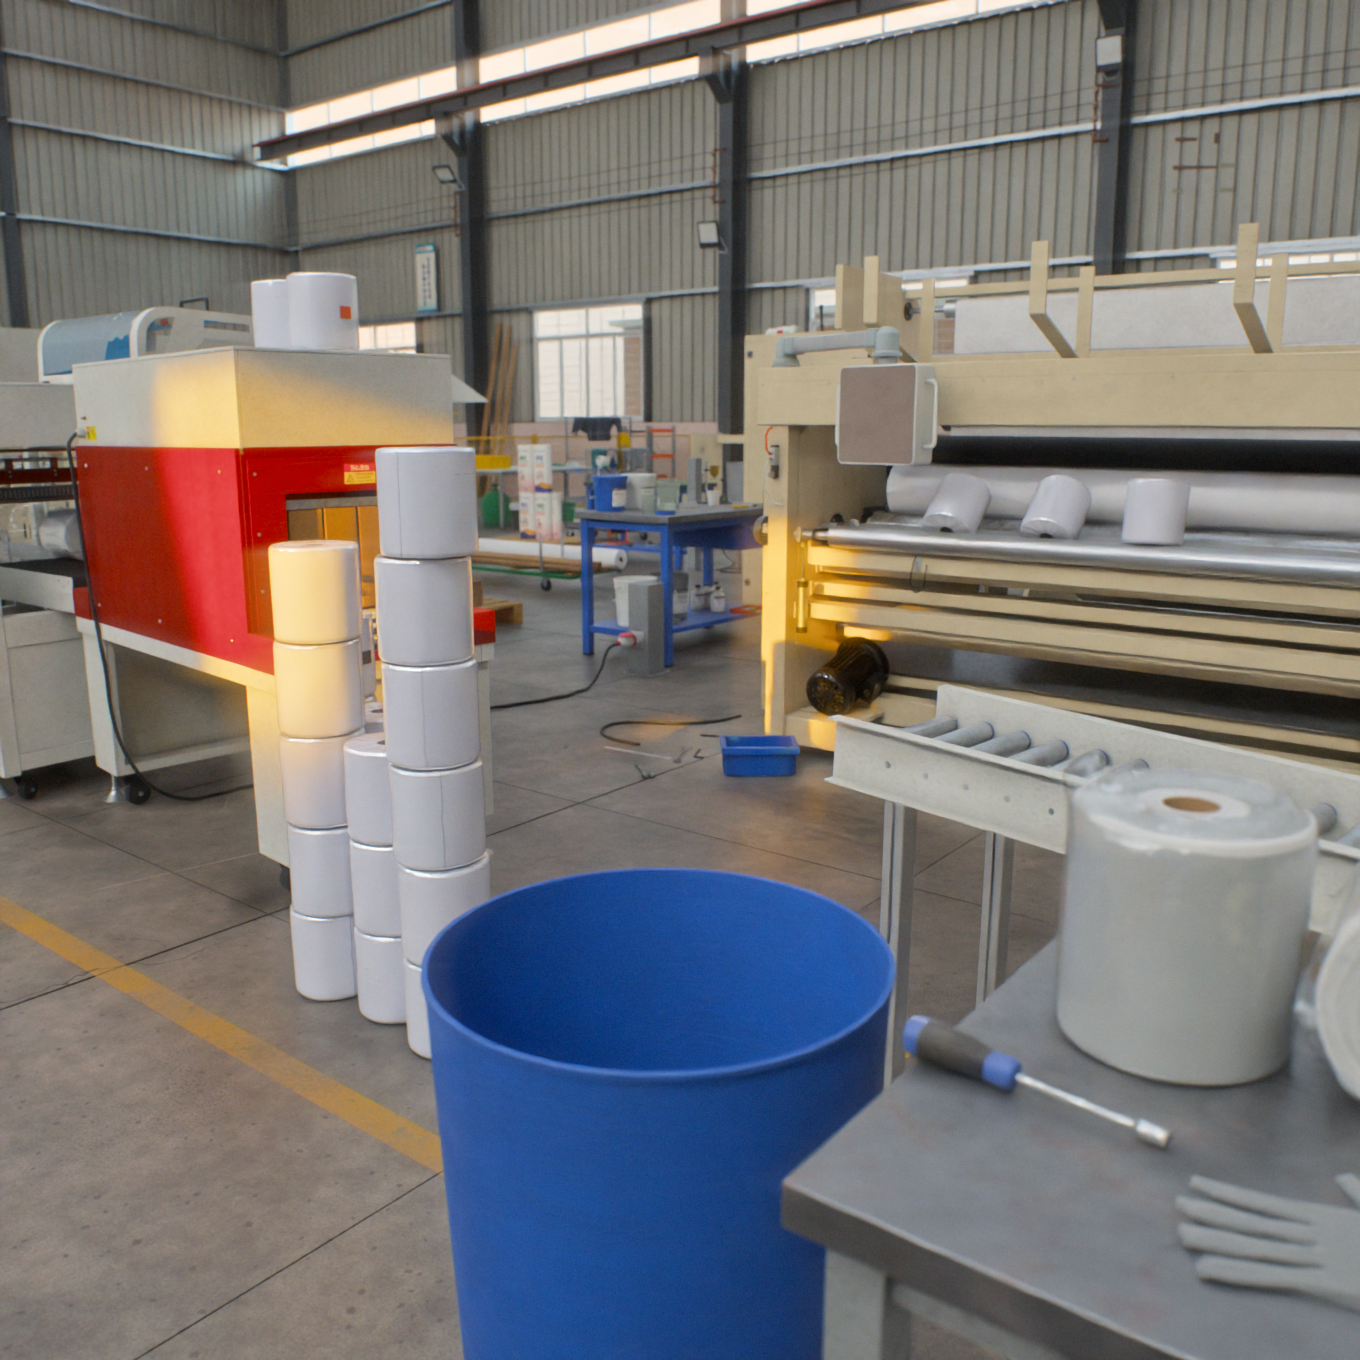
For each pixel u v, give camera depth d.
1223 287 4.449
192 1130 2.293
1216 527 4.108
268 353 3.183
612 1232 1.089
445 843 2.460
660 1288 1.101
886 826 2.000
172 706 4.480
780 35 17.150
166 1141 2.256
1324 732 4.046
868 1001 1.348
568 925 1.507
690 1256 1.094
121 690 4.334
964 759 1.907
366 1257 1.941
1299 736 4.081
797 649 4.914
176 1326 1.782
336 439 3.364
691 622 7.174
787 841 3.920
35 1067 2.514
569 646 7.393
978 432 5.140
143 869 3.662
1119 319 4.698
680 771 4.717
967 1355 1.730
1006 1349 0.807
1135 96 14.549
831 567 4.920
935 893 3.479
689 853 3.811
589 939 1.523
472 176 22.114
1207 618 4.002
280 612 2.628
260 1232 2.000
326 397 3.323
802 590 4.769
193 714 4.544
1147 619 4.123
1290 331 4.329
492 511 16.029
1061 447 4.397
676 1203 1.078
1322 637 3.787
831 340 4.383
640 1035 1.563
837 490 5.004
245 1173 2.161
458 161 21.944
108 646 4.100
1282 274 3.935
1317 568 3.575
